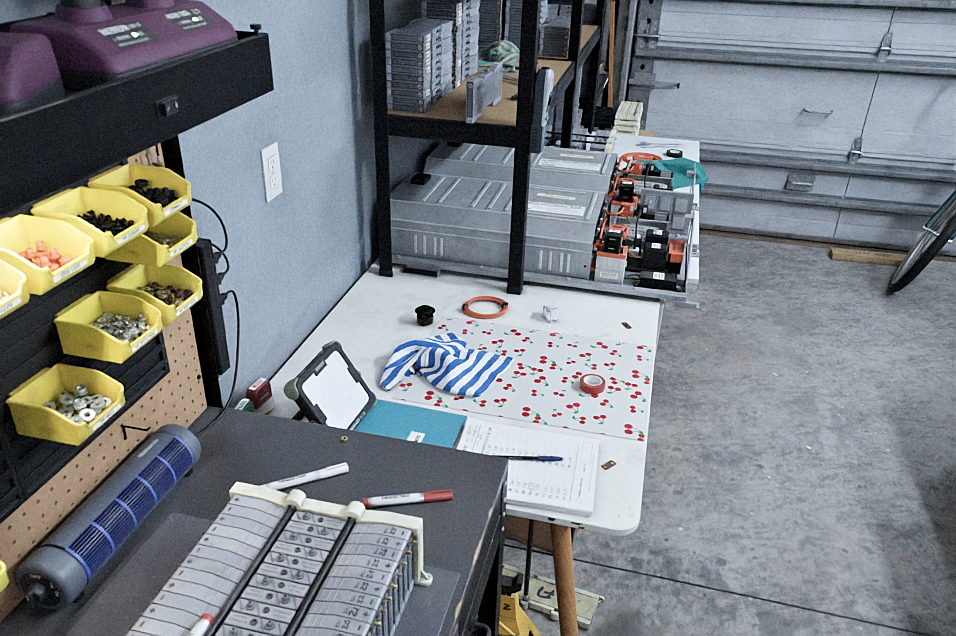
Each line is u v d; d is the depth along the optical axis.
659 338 3.511
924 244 4.105
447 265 2.281
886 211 4.294
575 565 2.327
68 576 1.039
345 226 2.142
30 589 1.030
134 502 1.163
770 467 2.748
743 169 4.436
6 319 0.974
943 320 3.729
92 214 1.045
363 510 1.091
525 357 1.904
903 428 2.972
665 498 2.592
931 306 3.852
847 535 2.472
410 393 1.757
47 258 0.912
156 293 1.172
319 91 1.865
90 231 0.967
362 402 1.660
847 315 3.749
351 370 1.662
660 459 2.768
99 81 0.849
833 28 3.996
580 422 1.679
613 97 4.455
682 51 4.189
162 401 1.331
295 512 1.097
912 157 4.185
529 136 1.975
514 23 2.776
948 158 4.147
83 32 0.845
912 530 2.501
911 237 4.382
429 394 1.756
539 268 2.236
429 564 1.152
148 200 1.052
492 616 1.568
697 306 2.155
